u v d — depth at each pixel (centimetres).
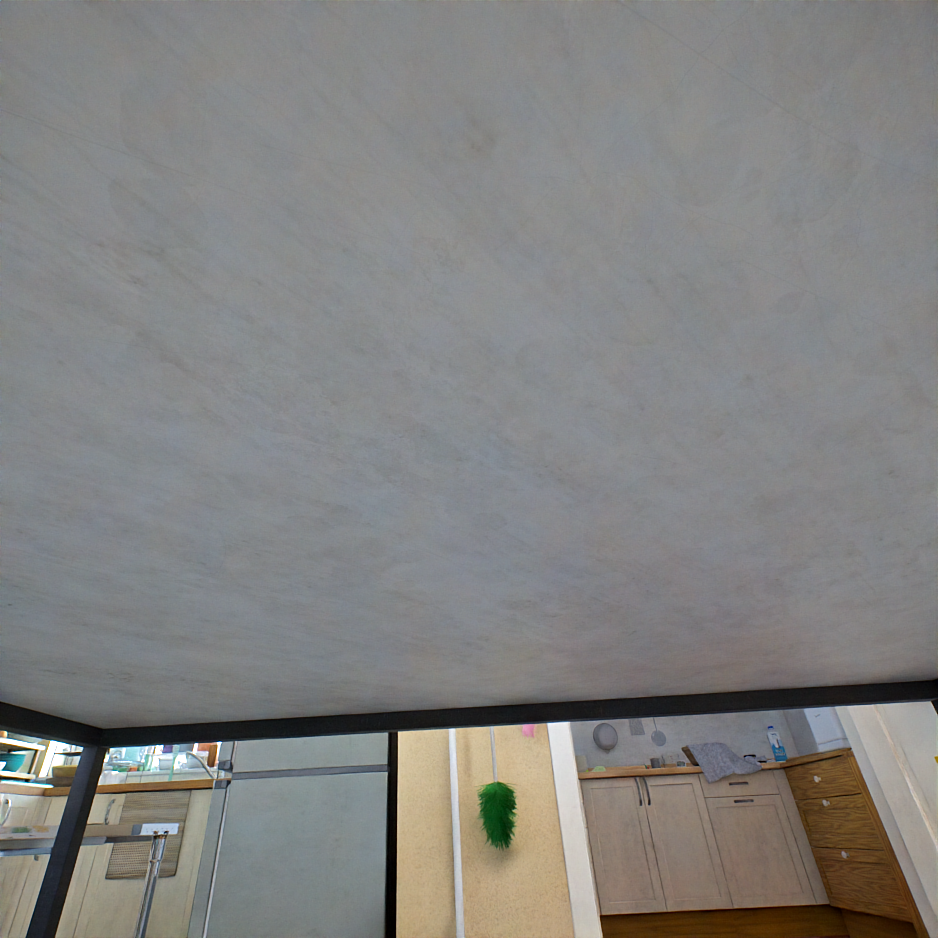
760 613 68.0
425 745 177.8
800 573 57.4
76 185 20.8
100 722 107.6
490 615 64.3
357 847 183.9
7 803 274.2
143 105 18.7
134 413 31.9
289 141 19.9
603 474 39.6
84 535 43.9
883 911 273.6
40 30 16.9
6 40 17.0
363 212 22.2
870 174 21.8
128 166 20.3
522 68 18.3
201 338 27.4
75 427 32.7
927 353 30.5
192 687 87.2
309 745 202.4
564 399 32.5
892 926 274.7
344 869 180.7
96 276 24.2
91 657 71.4
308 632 66.7
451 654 77.6
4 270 23.7
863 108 19.8
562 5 16.9
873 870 279.5
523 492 41.2
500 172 21.1
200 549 46.8
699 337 28.8
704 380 31.6
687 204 22.5
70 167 20.3
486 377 30.6
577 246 23.9
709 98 19.3
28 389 29.9
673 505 43.9
